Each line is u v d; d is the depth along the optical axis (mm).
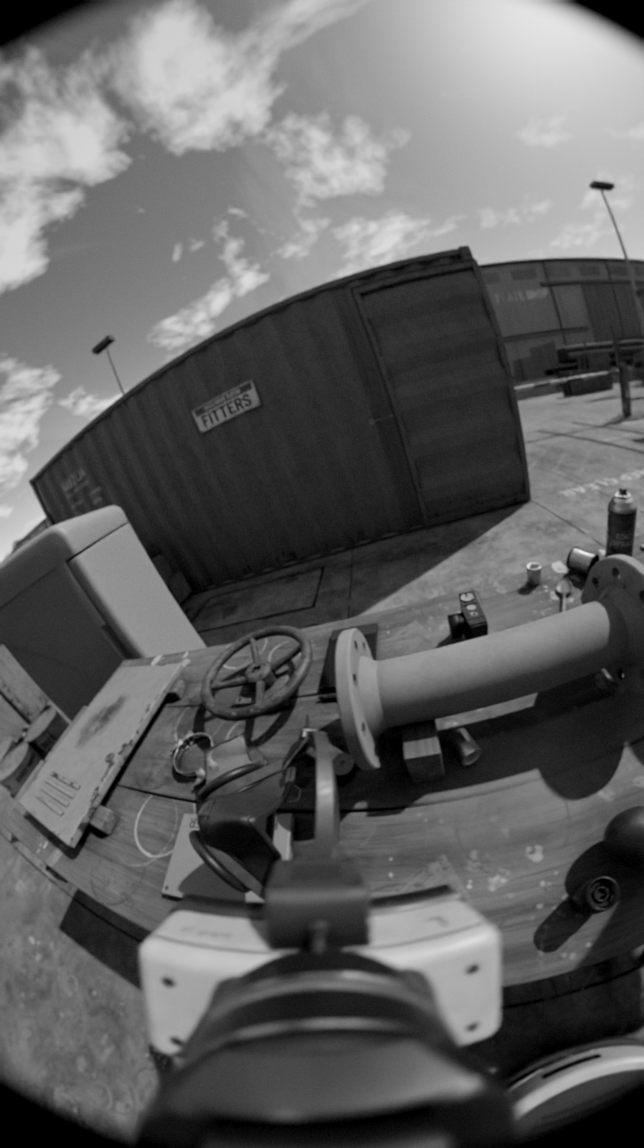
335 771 386
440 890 78
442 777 327
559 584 537
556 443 3968
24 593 802
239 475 2863
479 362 2111
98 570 963
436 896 74
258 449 2728
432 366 2191
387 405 2455
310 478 2847
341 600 2292
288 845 300
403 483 2773
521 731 340
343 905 58
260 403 2520
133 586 1238
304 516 3016
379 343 2151
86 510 3255
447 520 2777
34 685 2121
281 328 2214
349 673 316
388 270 1870
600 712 300
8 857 778
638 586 248
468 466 2548
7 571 746
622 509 431
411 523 2946
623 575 275
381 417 2517
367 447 2655
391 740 416
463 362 2135
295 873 73
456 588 1899
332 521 3023
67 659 924
